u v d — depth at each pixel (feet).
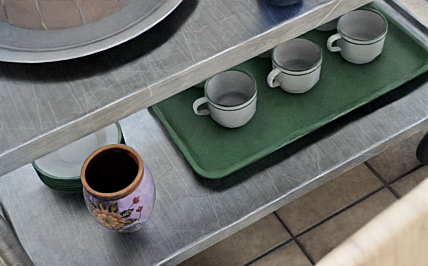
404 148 3.838
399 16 3.630
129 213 2.636
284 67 3.390
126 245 2.836
